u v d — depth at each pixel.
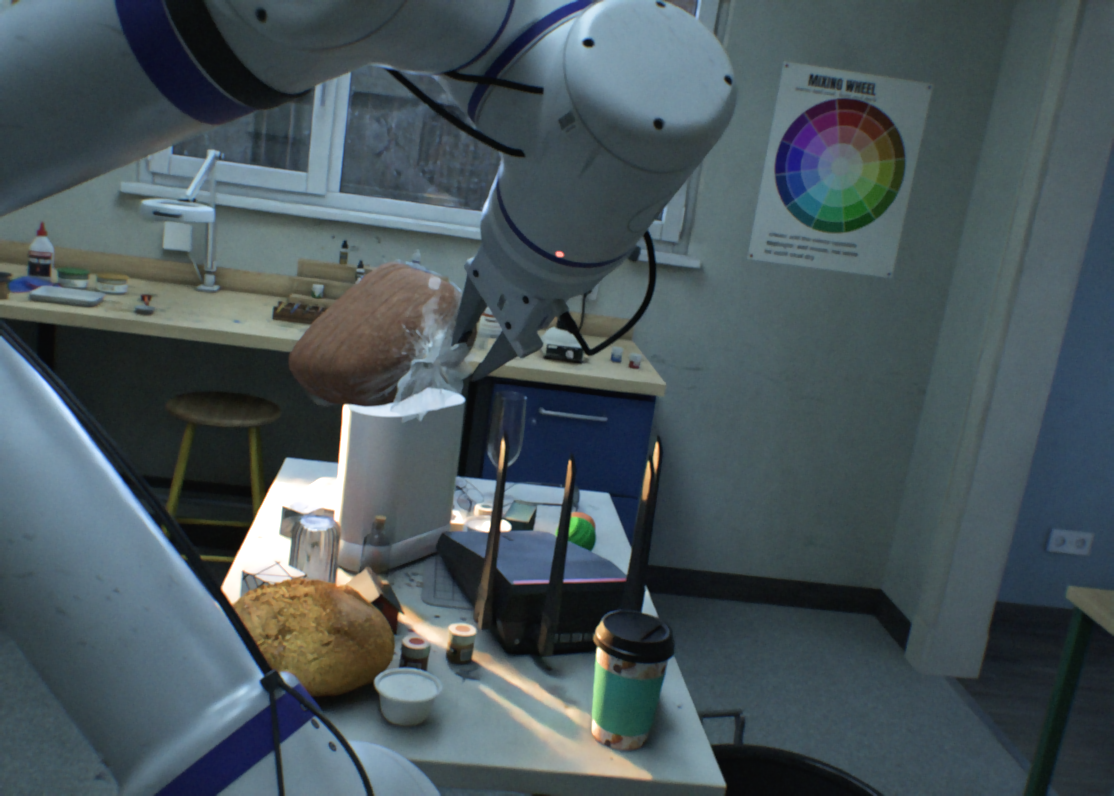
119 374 3.673
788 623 3.887
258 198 3.610
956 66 3.623
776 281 3.753
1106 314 3.863
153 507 0.823
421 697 1.214
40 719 2.699
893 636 3.892
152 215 2.942
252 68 0.542
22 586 0.801
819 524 3.976
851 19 3.565
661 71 0.590
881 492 3.963
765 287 3.755
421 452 1.596
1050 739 2.172
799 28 3.560
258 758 0.783
